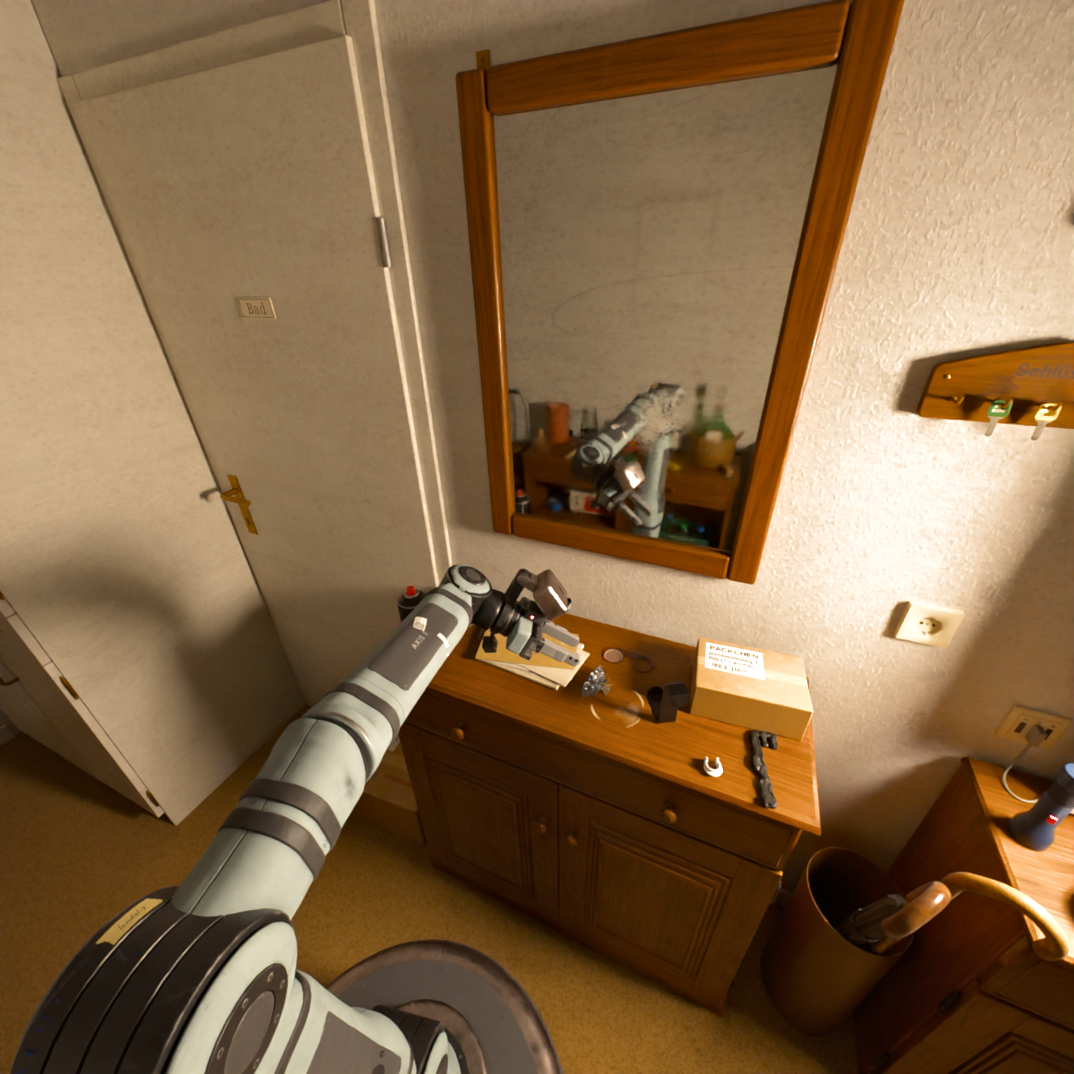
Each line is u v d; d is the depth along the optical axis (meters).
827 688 1.001
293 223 0.961
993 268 0.611
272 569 1.623
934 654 0.876
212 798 1.702
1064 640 0.780
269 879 0.345
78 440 1.191
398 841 1.563
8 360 1.054
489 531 1.176
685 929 1.023
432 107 0.784
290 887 0.363
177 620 1.496
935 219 0.612
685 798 0.831
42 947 1.331
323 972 1.274
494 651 0.858
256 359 1.183
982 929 0.791
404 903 1.410
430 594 0.716
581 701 0.937
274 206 0.960
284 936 0.333
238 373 1.233
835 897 1.168
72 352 1.150
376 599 1.461
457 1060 0.772
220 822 1.627
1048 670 0.811
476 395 1.008
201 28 0.875
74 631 1.256
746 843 0.822
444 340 0.977
